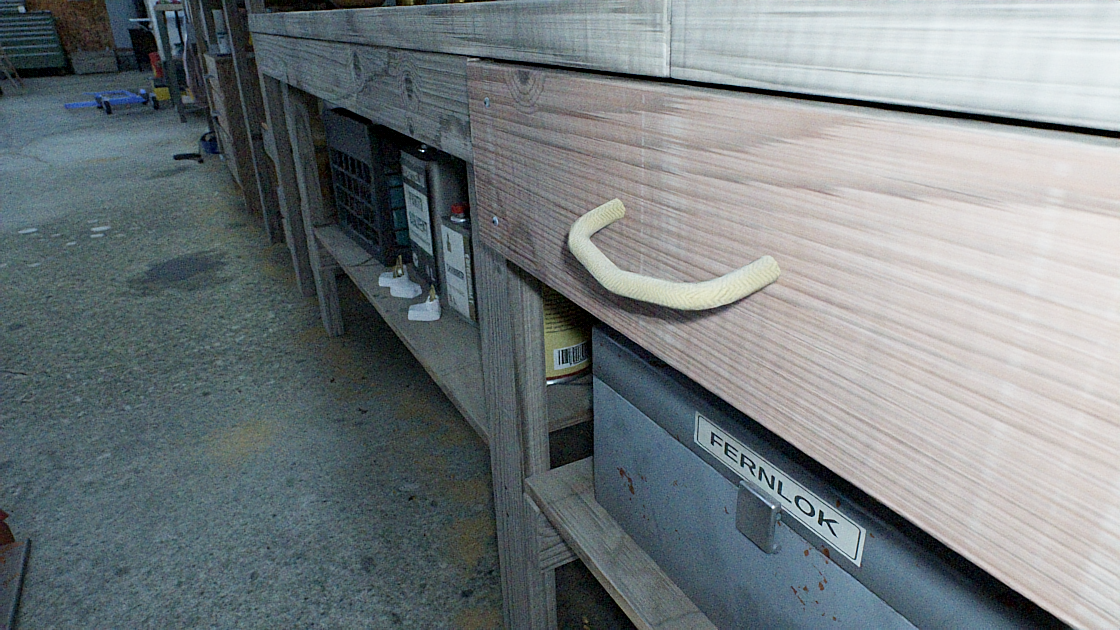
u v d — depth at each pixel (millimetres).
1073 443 212
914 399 259
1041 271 209
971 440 242
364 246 1557
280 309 2071
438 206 1222
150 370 1738
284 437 1445
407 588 1057
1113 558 209
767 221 305
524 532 826
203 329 1956
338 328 1885
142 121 5992
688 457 577
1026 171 207
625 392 646
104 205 3307
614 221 403
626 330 429
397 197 1510
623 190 399
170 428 1489
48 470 1362
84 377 1714
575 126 430
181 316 2046
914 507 269
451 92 622
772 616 524
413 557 1117
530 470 798
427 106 685
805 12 267
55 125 5961
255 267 2422
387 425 1475
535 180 494
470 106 569
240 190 3495
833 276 280
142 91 7058
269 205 2624
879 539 416
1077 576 219
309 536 1169
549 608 888
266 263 2457
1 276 2423
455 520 1195
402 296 1303
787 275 301
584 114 418
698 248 351
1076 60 191
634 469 663
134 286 2288
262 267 2419
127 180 3805
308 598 1045
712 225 338
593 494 765
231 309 2083
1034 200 207
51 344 1896
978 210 222
